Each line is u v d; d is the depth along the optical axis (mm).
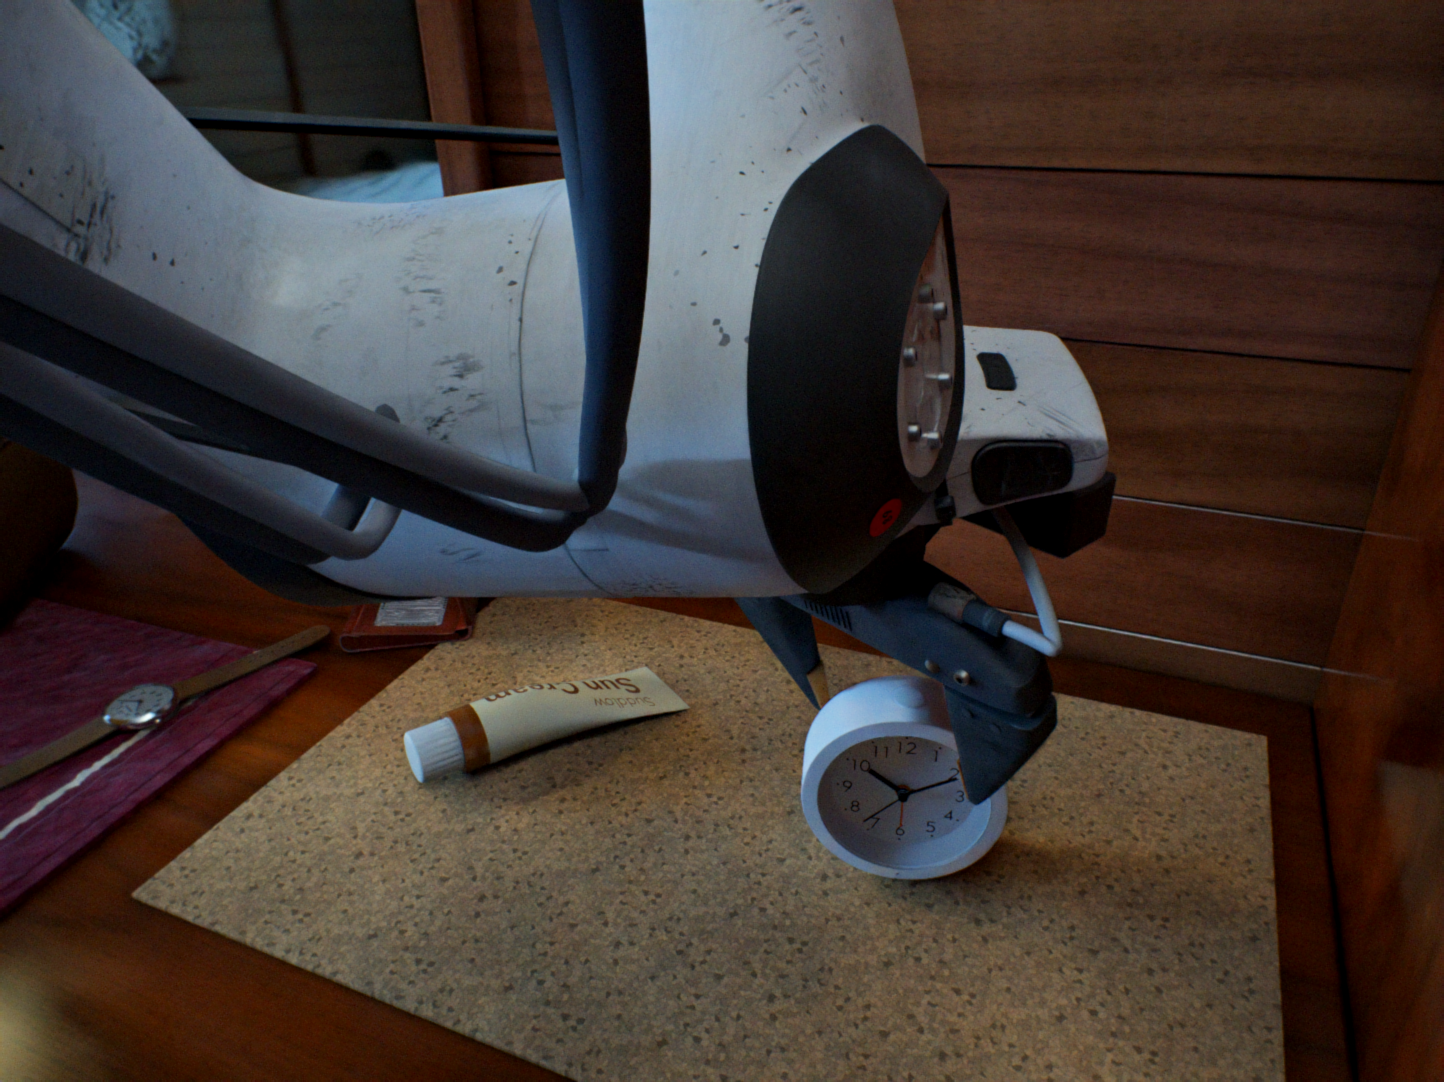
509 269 196
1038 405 313
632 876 478
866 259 186
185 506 146
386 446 125
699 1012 411
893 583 355
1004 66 514
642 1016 410
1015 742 357
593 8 73
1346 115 466
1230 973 422
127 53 718
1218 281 517
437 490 141
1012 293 560
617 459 157
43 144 157
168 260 185
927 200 210
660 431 184
